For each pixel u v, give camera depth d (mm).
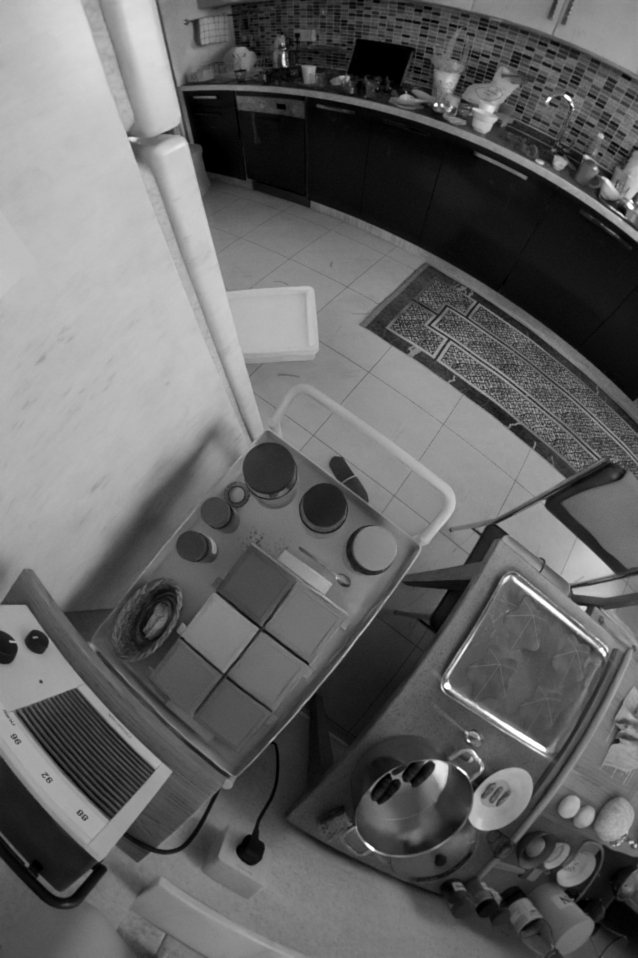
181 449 587
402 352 1609
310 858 396
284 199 2068
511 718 495
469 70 908
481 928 294
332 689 1181
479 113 875
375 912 303
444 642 549
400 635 1238
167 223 281
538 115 925
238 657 500
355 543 457
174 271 325
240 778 531
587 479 593
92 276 248
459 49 818
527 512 1373
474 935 272
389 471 1432
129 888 184
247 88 1237
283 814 491
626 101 551
